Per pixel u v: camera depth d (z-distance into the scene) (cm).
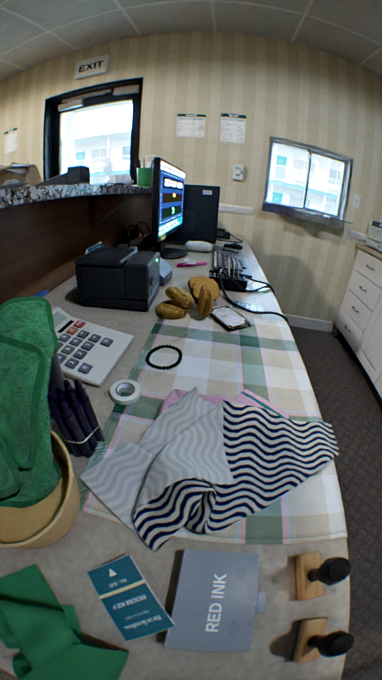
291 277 189.8
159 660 6.8
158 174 69.4
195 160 154.1
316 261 177.6
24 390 20.7
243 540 18.4
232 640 8.1
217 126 136.3
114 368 41.1
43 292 50.0
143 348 46.4
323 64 82.8
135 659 6.7
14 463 17.8
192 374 40.9
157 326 53.6
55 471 22.4
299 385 38.9
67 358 39.5
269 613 10.9
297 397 36.6
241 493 22.7
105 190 58.7
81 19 57.2
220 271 74.1
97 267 54.2
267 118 125.2
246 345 49.0
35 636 5.2
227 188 162.1
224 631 9.1
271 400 36.1
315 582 11.9
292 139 130.3
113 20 66.3
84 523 19.2
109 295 57.6
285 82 103.5
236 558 15.8
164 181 75.9
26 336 22.5
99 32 79.3
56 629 6.5
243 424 30.3
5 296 50.0
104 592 12.8
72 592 12.3
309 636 6.6
